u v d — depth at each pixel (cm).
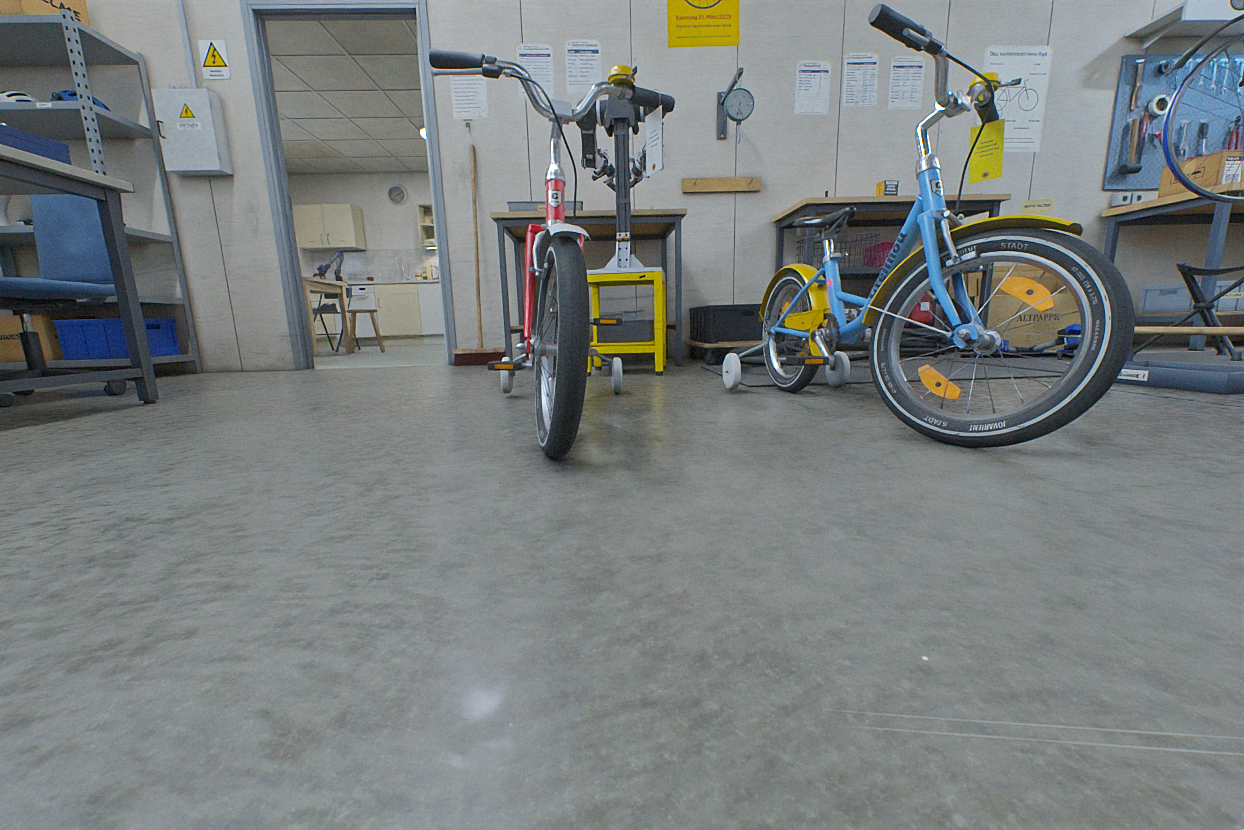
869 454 85.9
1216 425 99.6
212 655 37.1
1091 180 308.4
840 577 45.7
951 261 90.6
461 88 283.9
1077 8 289.6
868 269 264.9
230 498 72.3
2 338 264.1
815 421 114.2
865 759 26.9
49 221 209.2
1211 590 41.9
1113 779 25.4
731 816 24.0
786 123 294.8
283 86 454.6
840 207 258.4
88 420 143.6
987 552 49.7
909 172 303.0
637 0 279.4
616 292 309.2
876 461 81.6
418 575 48.3
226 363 307.4
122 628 40.9
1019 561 47.7
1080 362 75.8
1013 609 40.1
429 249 730.8
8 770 27.7
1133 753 26.8
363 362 363.3
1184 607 39.7
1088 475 71.8
